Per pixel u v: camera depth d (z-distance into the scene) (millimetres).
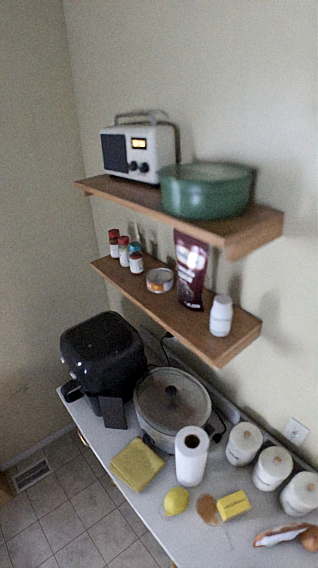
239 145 558
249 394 907
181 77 584
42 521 1382
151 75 650
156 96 673
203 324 719
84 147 1108
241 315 742
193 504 787
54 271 1316
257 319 726
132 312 1417
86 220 1312
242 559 646
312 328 606
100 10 669
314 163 453
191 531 719
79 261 1388
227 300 639
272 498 782
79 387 1031
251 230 484
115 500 1511
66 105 997
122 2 595
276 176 525
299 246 552
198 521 743
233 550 668
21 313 1286
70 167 1139
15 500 1468
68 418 1844
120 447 956
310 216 505
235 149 571
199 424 841
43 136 1000
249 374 863
